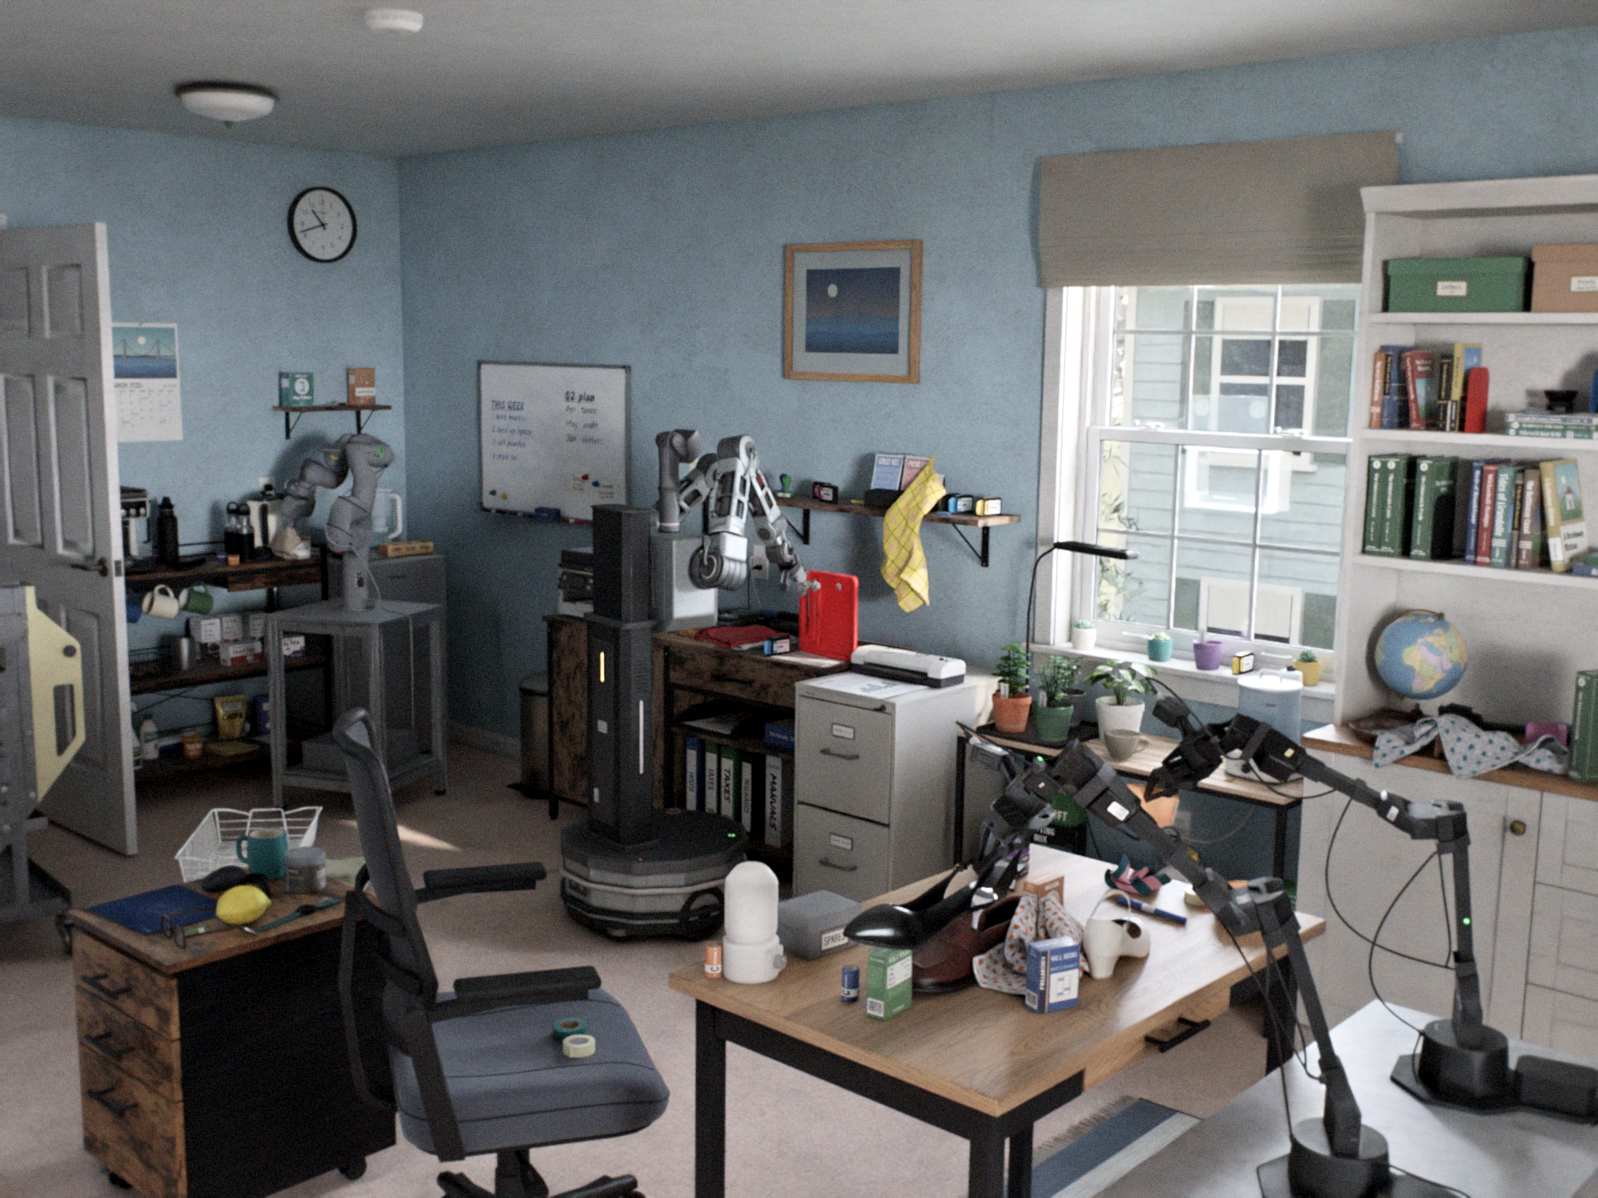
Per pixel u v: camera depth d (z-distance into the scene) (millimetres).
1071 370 4840
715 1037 2541
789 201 5472
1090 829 4882
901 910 2191
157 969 3054
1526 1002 3654
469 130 5988
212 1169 3106
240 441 6543
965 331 5044
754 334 5643
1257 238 4315
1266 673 4560
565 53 4334
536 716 6158
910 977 2411
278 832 3504
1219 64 4362
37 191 5863
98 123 5936
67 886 5158
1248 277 4366
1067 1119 3702
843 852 4795
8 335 5641
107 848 5543
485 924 4877
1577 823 3548
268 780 6413
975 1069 2216
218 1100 3099
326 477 6173
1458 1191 2144
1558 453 3892
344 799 6166
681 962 4601
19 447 5667
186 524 6417
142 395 6224
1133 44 4089
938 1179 3428
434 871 3169
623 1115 2777
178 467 6366
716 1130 2568
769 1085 3850
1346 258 4175
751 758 5295
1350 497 3957
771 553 4886
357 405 6793
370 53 4376
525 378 6481
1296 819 4472
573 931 4829
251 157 6439
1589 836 3534
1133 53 4215
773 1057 2456
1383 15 3690
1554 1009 3615
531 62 4484
